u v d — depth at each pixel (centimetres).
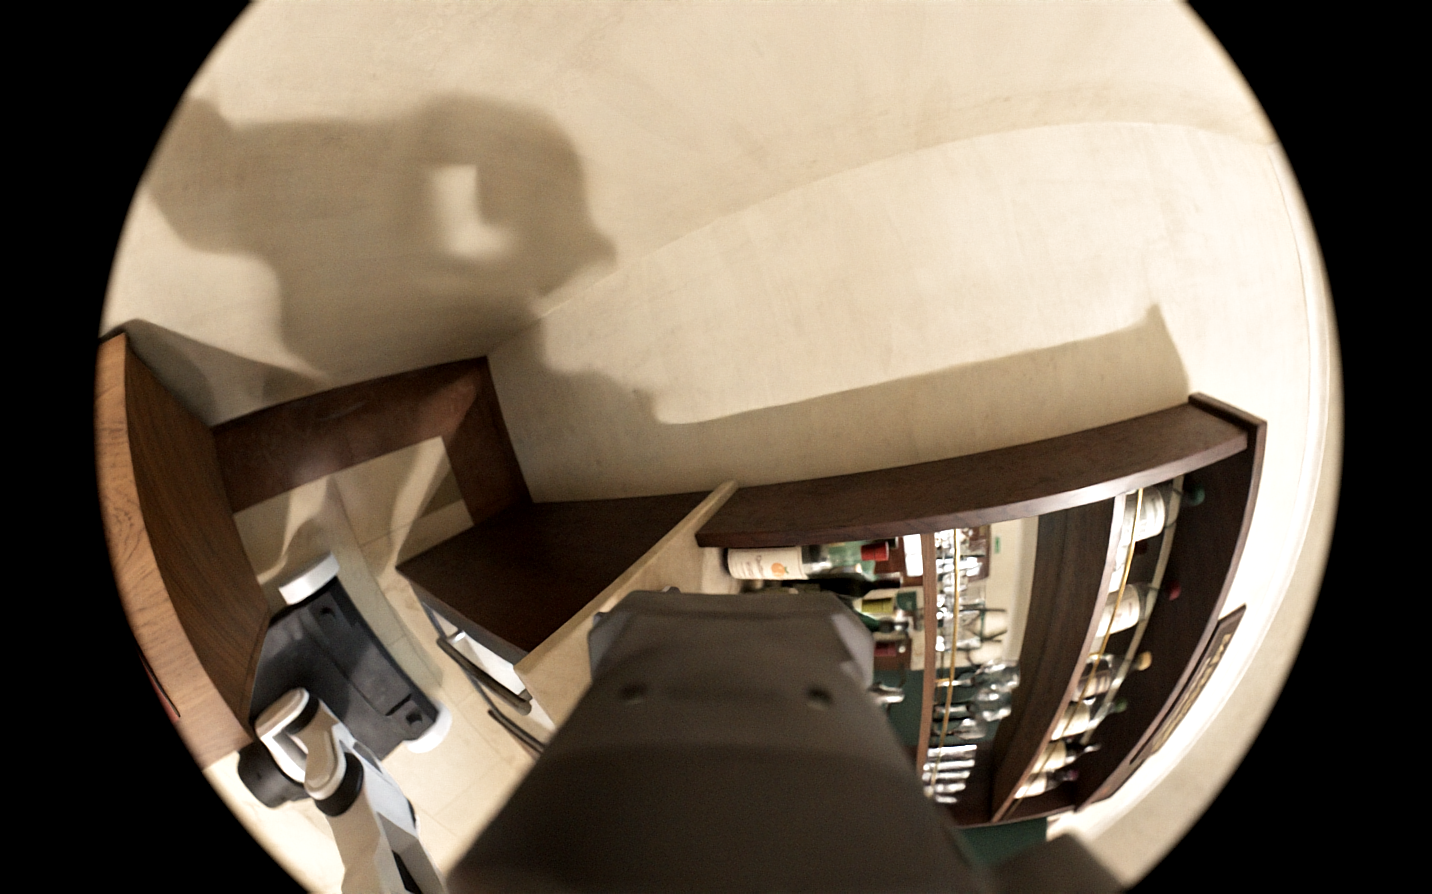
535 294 75.3
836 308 62.4
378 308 44.6
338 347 47.7
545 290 75.4
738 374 74.0
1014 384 51.2
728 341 73.2
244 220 10.5
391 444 84.9
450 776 62.1
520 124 24.7
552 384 99.7
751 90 29.6
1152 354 35.5
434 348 80.2
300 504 55.4
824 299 62.9
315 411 63.6
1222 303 21.8
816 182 57.4
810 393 68.5
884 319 59.1
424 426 96.0
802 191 58.9
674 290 75.5
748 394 74.2
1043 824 35.9
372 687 48.2
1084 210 36.4
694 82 26.7
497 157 27.9
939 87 29.3
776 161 47.6
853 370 63.9
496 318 80.2
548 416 104.0
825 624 12.0
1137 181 27.7
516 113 23.0
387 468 82.6
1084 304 41.4
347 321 41.7
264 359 31.3
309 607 41.3
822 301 63.1
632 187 45.2
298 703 24.7
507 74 17.9
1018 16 13.1
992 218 45.7
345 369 59.4
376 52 8.6
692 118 32.9
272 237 15.5
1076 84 20.4
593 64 20.7
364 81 10.2
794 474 74.1
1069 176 35.8
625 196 47.2
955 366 55.5
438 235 36.1
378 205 24.1
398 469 85.8
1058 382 47.0
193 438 17.8
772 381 71.3
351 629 50.0
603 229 55.9
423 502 91.2
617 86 24.5
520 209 39.9
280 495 50.2
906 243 53.9
